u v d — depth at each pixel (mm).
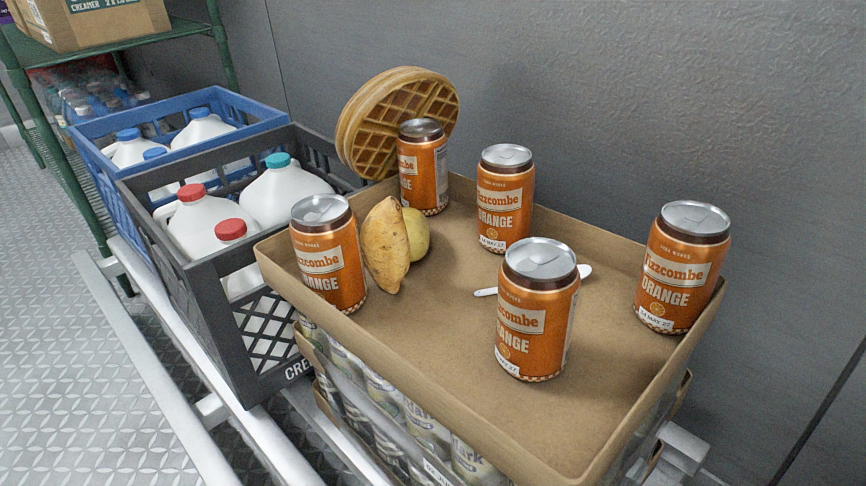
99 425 984
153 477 886
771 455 647
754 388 623
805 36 434
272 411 992
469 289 554
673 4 501
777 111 475
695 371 679
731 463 702
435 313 525
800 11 429
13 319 1265
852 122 436
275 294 690
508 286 390
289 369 757
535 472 341
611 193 655
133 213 755
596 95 609
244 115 1333
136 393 1046
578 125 646
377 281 532
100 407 1020
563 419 411
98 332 1208
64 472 902
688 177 569
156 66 1881
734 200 542
